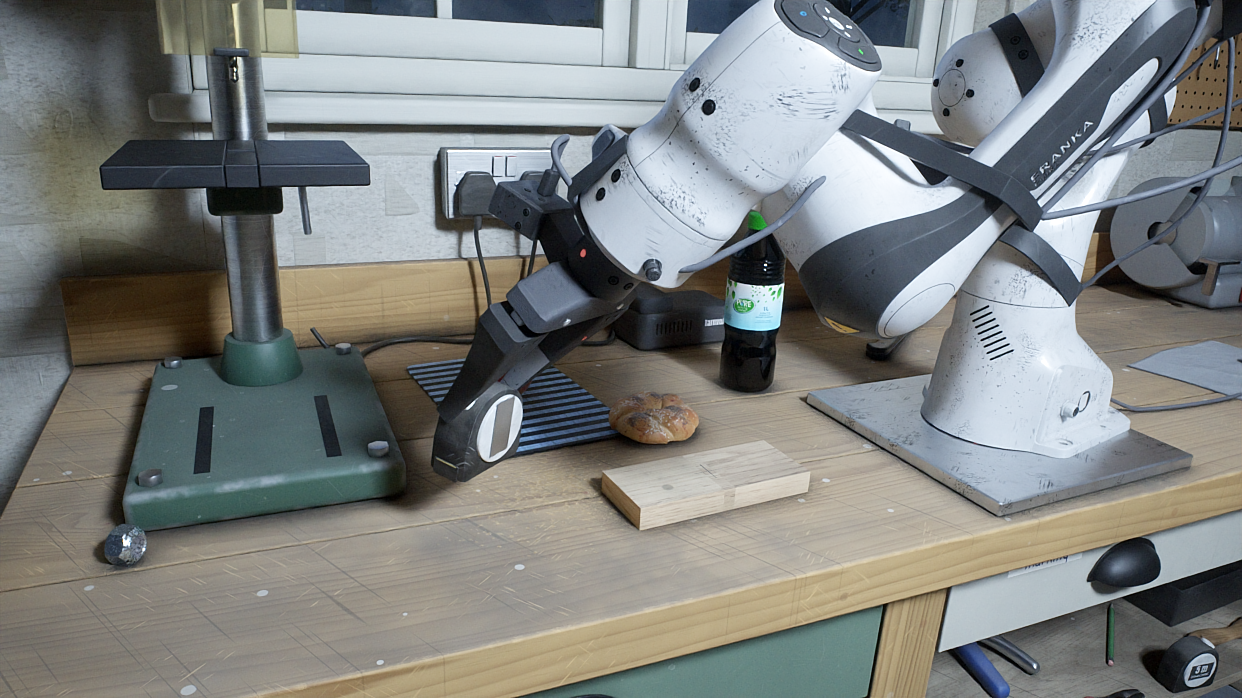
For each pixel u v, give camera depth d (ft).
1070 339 2.716
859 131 1.658
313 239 3.421
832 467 2.650
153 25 2.974
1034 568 2.674
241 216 2.616
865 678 2.511
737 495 2.364
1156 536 2.908
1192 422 3.149
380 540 2.131
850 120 1.670
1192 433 3.048
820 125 1.509
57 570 1.937
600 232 1.671
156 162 1.961
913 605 2.492
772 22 1.455
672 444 2.757
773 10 1.466
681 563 2.101
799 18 1.451
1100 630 4.139
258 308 2.721
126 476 2.374
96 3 2.886
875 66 1.500
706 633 2.012
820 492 2.489
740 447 2.602
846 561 2.144
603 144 1.865
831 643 2.399
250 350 2.726
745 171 1.544
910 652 2.558
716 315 3.738
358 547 2.096
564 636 1.845
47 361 3.174
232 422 2.480
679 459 2.503
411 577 1.988
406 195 3.514
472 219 3.656
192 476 2.160
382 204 3.487
